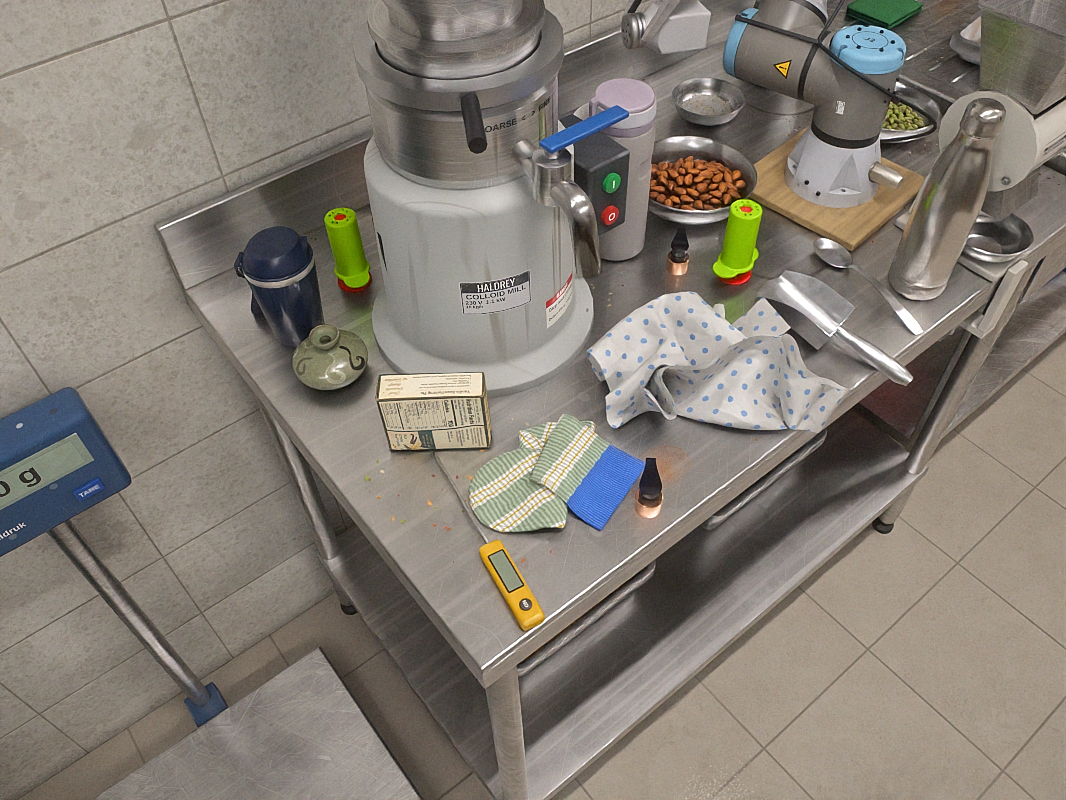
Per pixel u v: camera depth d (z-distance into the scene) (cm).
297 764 148.8
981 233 111.7
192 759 149.6
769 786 152.3
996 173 99.0
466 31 72.3
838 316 102.3
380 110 77.9
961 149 91.2
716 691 163.8
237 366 104.7
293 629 173.8
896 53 102.3
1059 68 87.0
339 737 151.7
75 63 86.9
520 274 87.9
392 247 88.1
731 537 160.4
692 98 134.4
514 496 87.5
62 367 107.0
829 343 101.5
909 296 105.0
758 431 93.2
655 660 145.2
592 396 96.9
